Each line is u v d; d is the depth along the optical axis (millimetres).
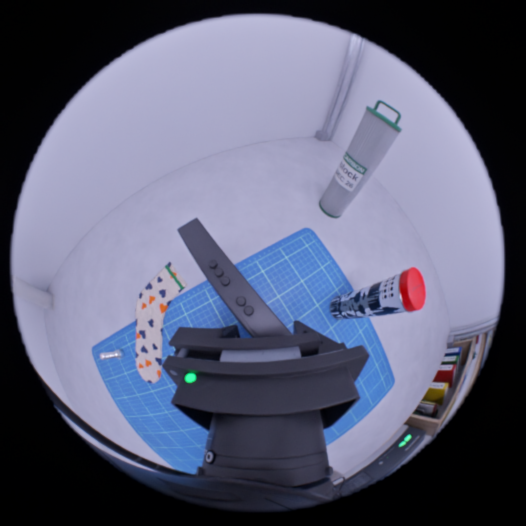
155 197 315
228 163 363
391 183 363
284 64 151
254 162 369
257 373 55
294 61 139
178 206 305
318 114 364
